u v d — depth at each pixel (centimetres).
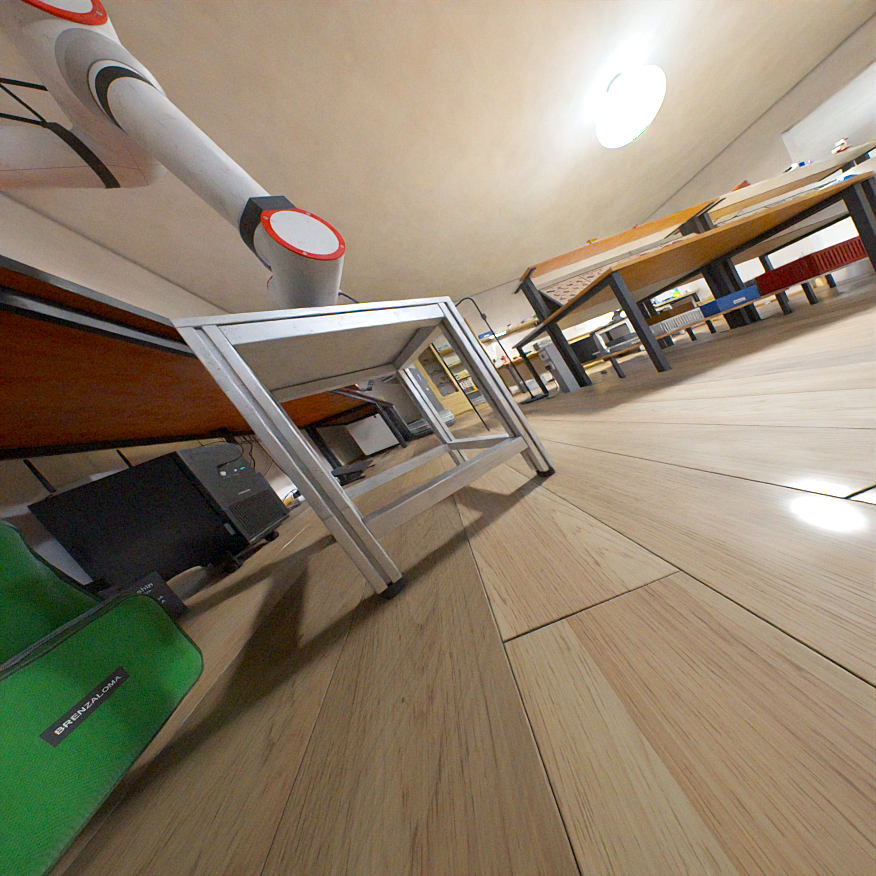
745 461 32.9
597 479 42.7
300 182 156.6
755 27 167.1
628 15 136.1
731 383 66.1
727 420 46.2
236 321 30.8
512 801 13.1
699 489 30.9
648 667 16.3
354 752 17.7
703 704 13.9
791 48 192.3
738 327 186.5
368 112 135.4
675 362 135.2
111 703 20.9
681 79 183.7
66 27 28.5
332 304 50.1
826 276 216.3
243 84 110.0
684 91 194.3
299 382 62.3
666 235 190.5
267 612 40.3
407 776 15.5
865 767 10.5
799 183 187.2
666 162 270.8
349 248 223.8
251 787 17.9
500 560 31.7
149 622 26.3
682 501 30.0
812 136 330.3
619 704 15.1
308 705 22.4
